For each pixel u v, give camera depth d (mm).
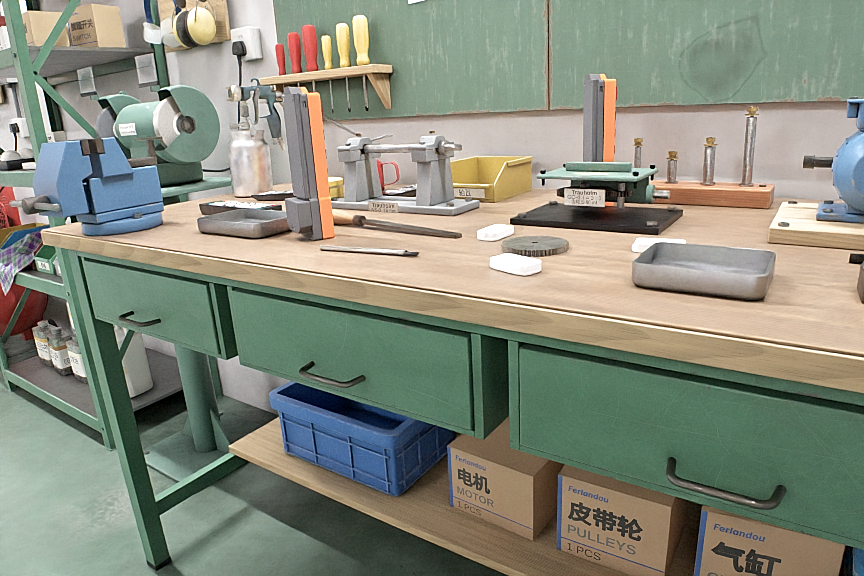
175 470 1715
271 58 1588
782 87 921
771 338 429
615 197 907
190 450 1817
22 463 1802
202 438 1786
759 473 482
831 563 827
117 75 2040
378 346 699
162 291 953
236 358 2086
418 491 1299
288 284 722
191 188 1467
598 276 606
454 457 1197
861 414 427
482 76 1216
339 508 1532
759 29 917
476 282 610
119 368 1212
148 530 1309
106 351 1185
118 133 1537
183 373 1726
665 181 1006
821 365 410
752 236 735
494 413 665
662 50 1008
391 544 1393
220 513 1533
